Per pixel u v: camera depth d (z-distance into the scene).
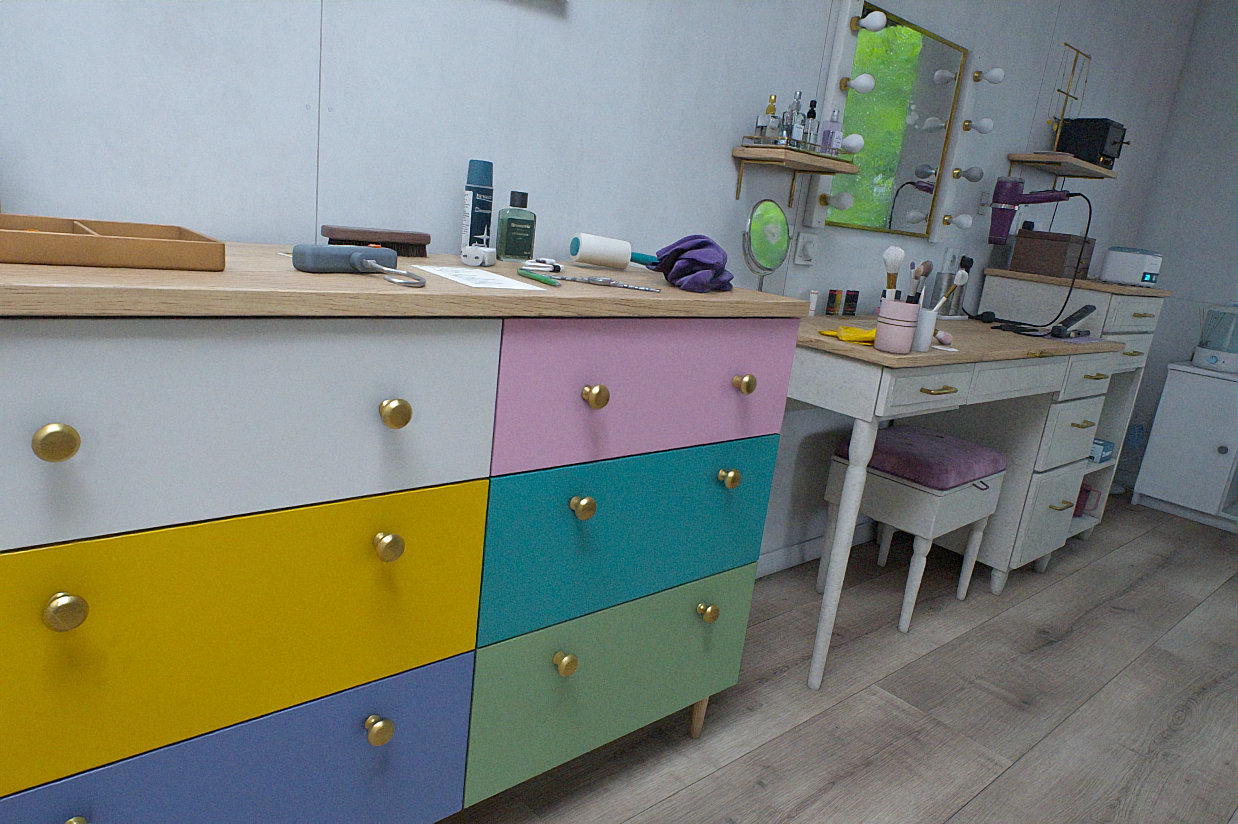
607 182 1.617
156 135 1.093
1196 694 1.992
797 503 2.394
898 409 1.650
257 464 0.828
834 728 1.677
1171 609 2.478
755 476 1.409
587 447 1.127
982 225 2.694
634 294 1.133
